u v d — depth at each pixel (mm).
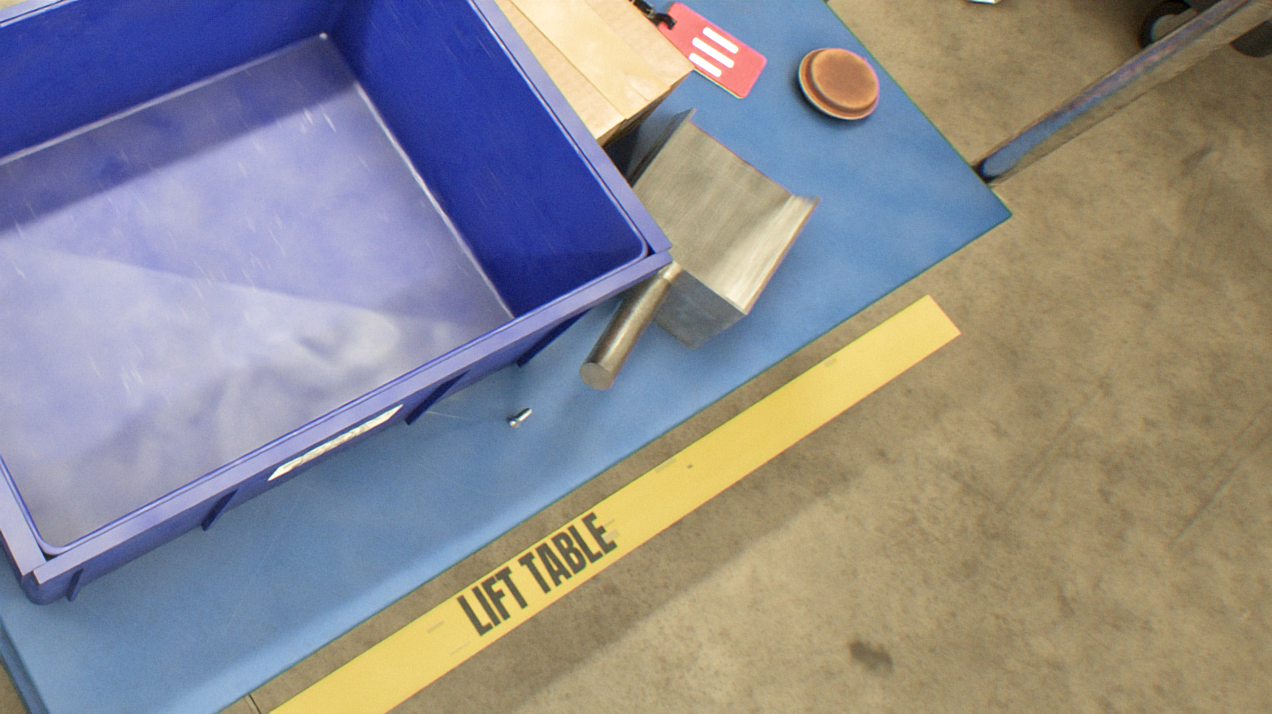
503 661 1086
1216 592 1208
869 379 1254
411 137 916
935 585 1171
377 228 900
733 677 1108
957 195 991
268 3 878
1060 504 1225
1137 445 1265
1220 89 1488
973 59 1455
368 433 804
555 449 852
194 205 888
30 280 847
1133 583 1200
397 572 801
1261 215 1415
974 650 1149
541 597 1114
